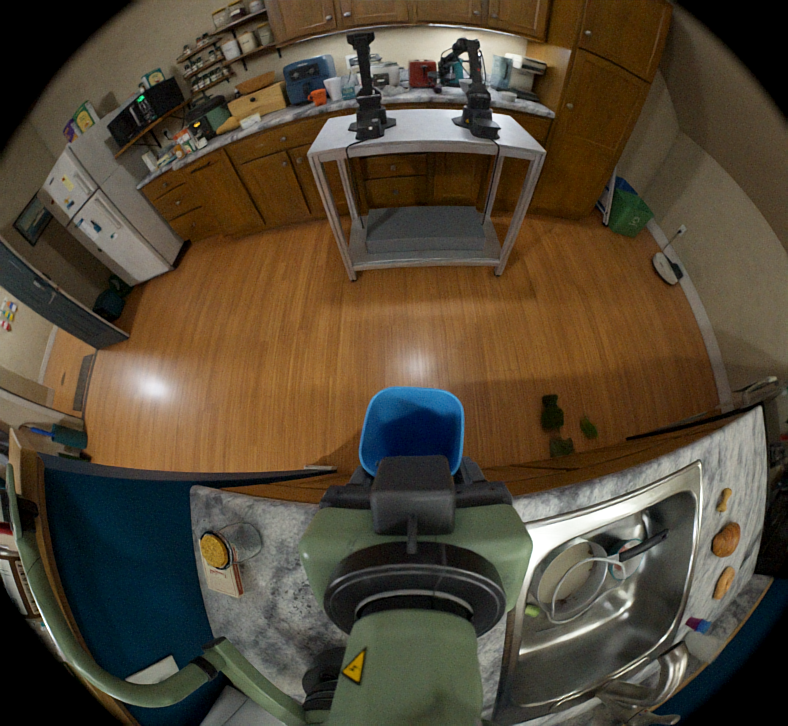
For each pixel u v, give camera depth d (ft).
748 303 2.381
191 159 3.061
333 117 3.137
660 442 1.684
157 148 3.363
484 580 0.207
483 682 0.603
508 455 3.804
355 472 0.526
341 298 4.931
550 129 3.171
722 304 3.344
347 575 0.215
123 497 0.583
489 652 0.692
